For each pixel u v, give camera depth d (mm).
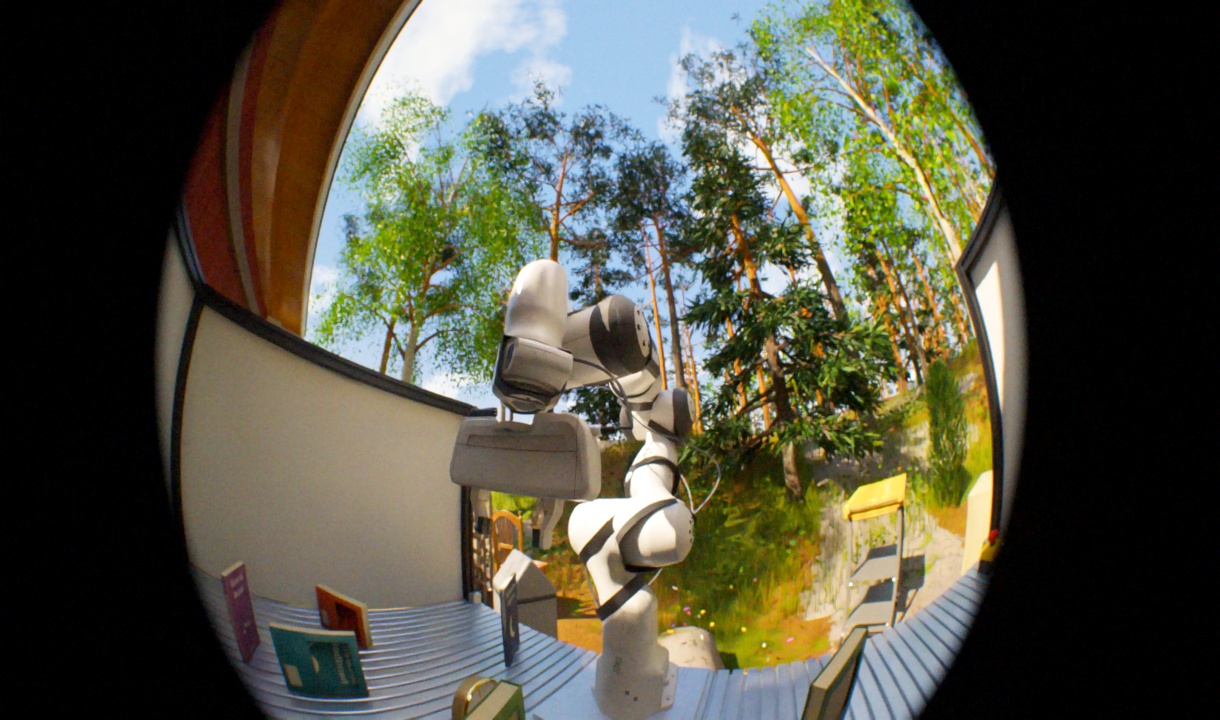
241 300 475
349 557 504
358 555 534
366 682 218
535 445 282
